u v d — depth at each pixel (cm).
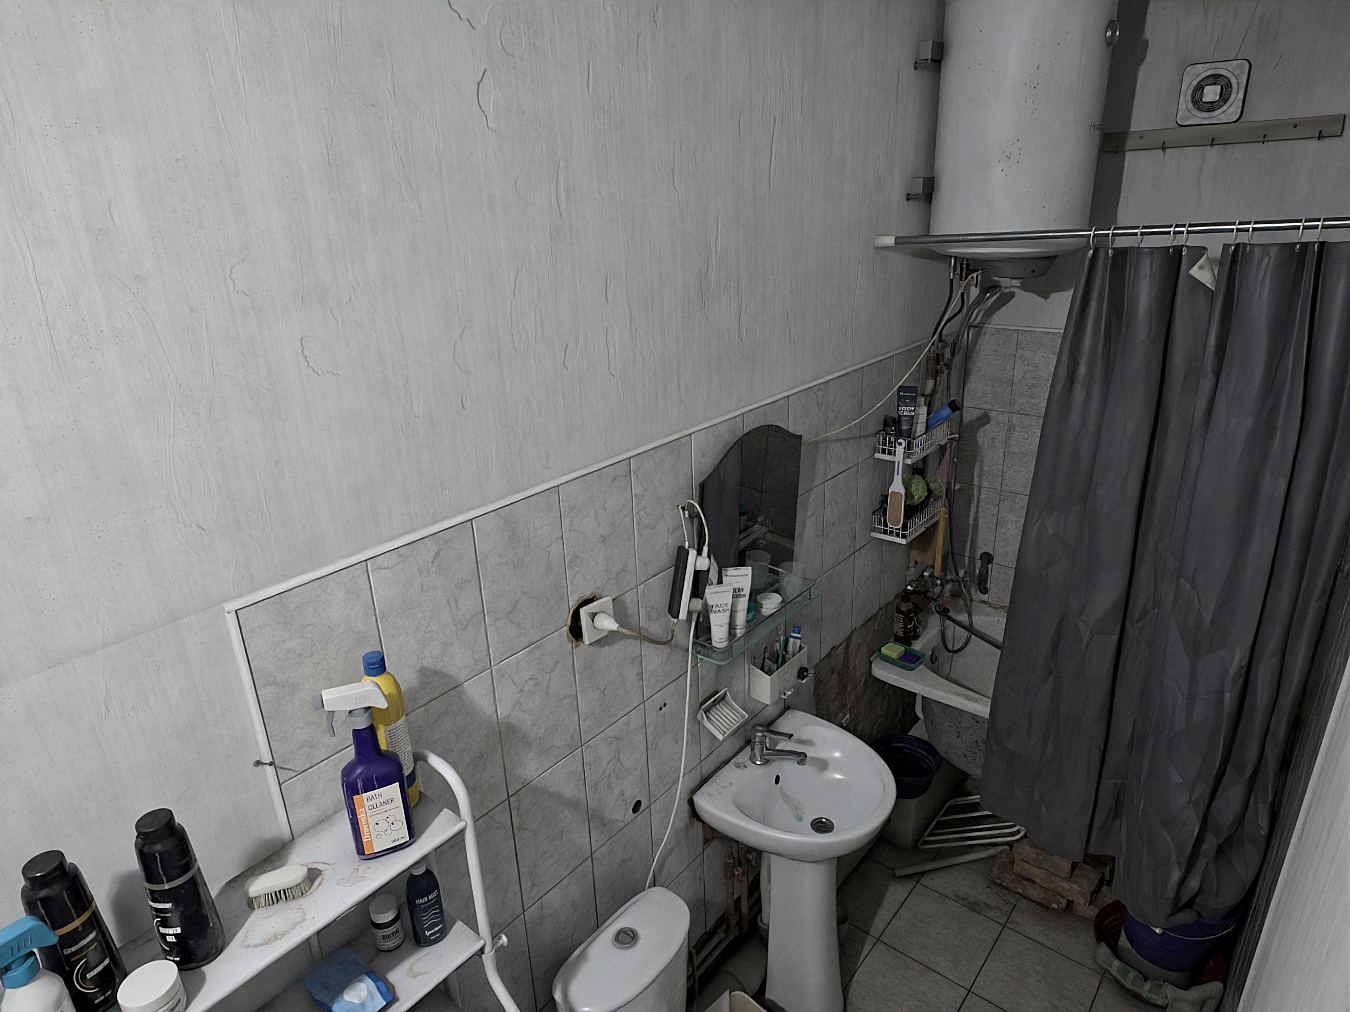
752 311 200.4
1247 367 189.5
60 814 105.9
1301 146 233.1
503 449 149.7
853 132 219.2
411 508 137.2
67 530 100.2
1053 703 245.3
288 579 122.8
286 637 123.8
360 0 114.1
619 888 204.9
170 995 101.5
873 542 279.9
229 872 125.4
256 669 121.2
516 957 179.9
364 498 130.1
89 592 103.4
